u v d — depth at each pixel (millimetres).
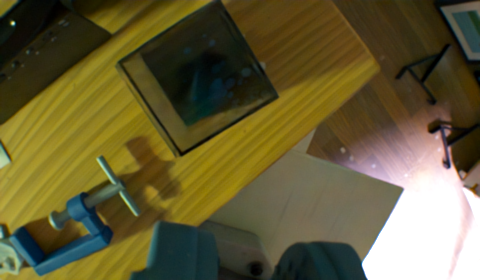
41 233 320
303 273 60
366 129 1140
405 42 1071
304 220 504
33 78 248
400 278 1350
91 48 271
